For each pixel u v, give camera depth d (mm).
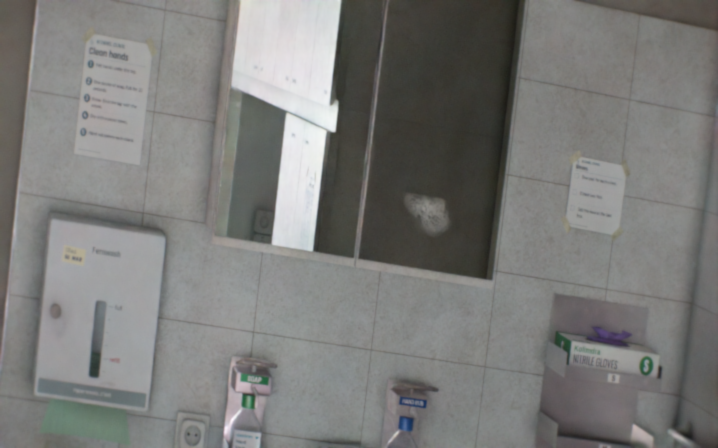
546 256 4546
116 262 4176
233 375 4347
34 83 4216
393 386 4457
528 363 4560
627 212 4586
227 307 4370
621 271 4596
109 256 4171
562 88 4516
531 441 4581
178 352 4352
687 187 4618
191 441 4368
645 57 4560
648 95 4571
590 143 4546
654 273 4618
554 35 4499
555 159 4529
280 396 4420
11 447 4279
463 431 4537
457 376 4520
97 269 4167
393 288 4461
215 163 4258
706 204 4618
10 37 4203
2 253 4243
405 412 4413
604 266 4584
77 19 4226
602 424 4618
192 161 4319
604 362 4462
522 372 4559
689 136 4607
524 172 4513
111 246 4170
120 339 4194
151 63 4275
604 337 4520
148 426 4351
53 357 4162
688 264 4637
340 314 4436
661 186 4601
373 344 4462
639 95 4565
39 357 4154
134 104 4273
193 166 4320
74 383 4177
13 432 4277
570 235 4556
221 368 4380
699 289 4610
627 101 4559
